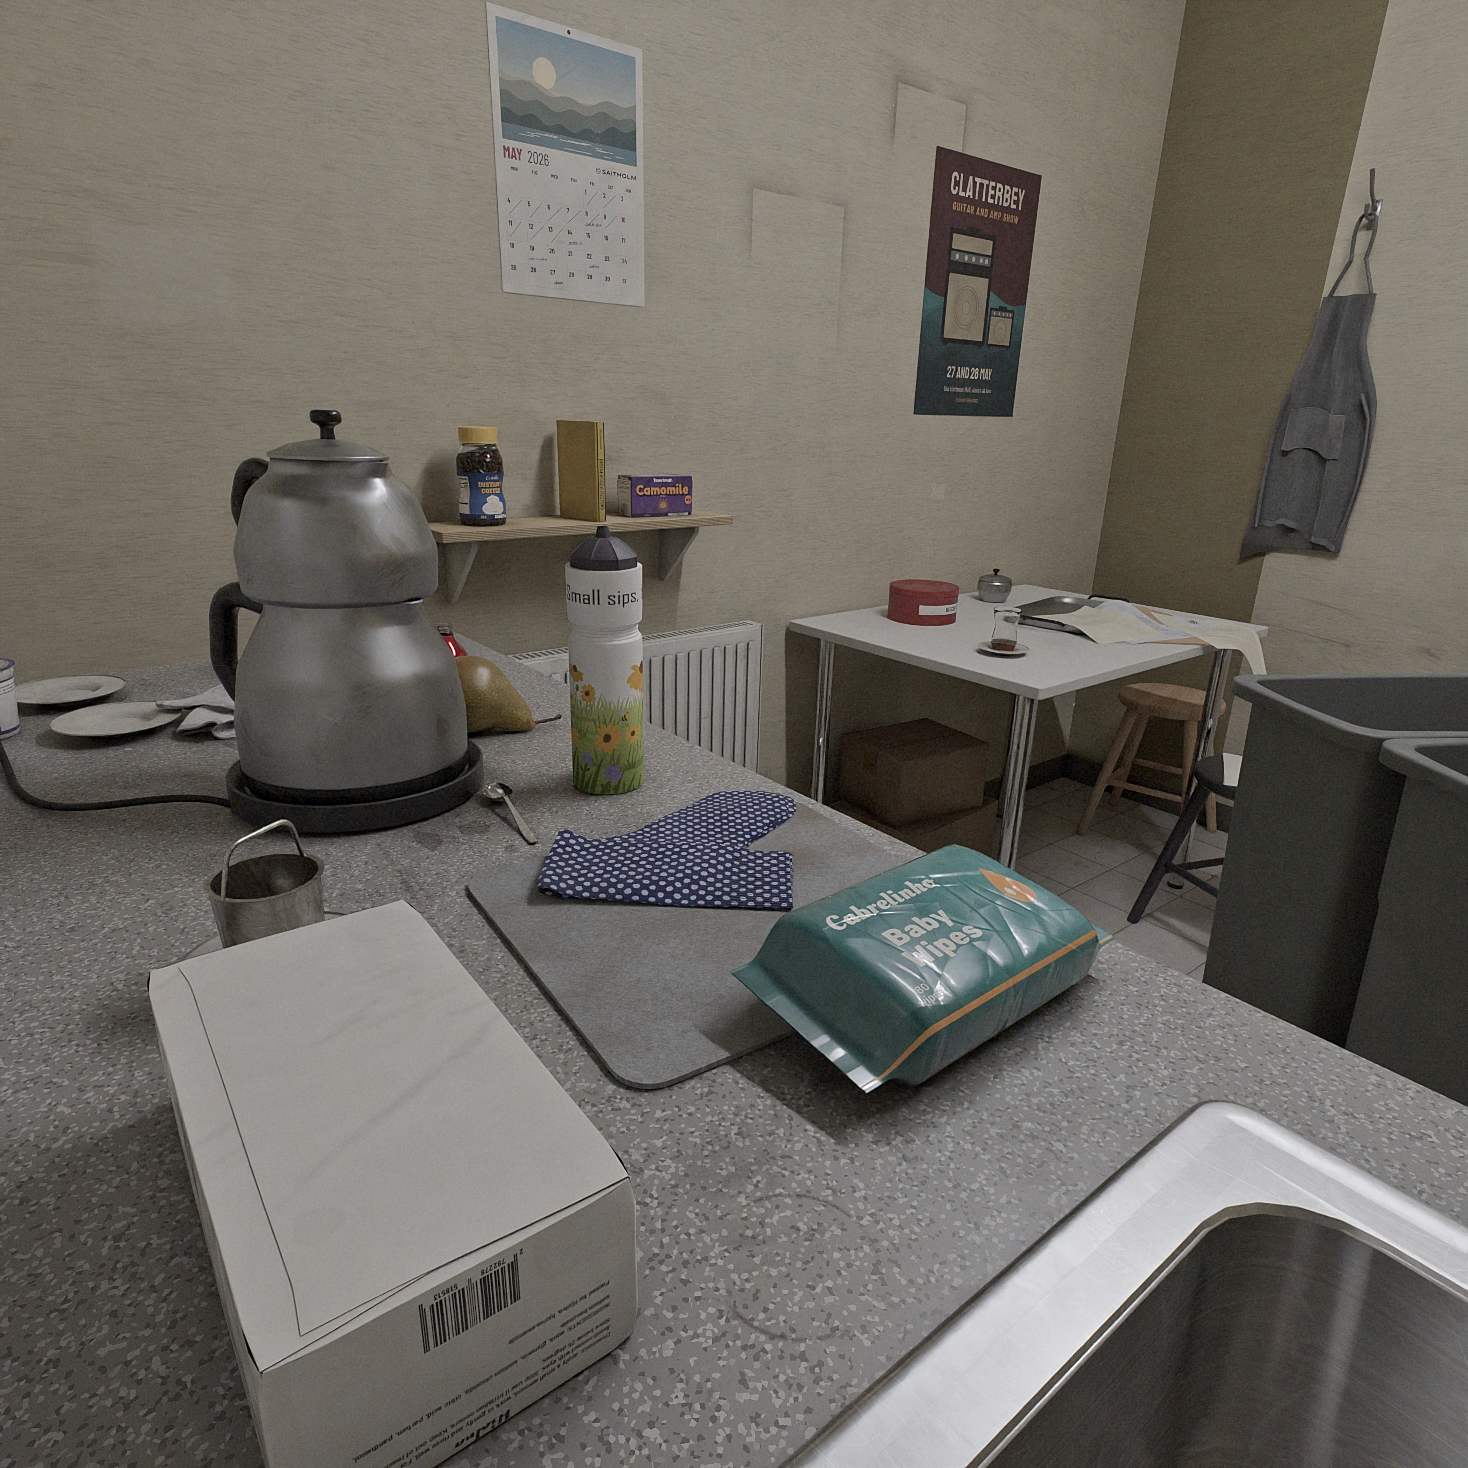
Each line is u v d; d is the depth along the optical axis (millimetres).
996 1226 384
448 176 1554
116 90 1272
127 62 1271
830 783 2584
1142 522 2976
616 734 780
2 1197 387
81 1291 348
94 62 1251
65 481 1349
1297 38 2431
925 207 2224
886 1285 357
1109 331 2815
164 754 863
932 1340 332
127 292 1335
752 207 1930
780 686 2359
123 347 1349
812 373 2147
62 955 552
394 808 717
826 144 2002
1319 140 2433
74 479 1355
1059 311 2642
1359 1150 430
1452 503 2356
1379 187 2354
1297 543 2624
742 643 2100
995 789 3121
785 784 2470
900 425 2372
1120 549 3049
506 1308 290
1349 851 1192
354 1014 389
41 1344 329
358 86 1442
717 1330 338
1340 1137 438
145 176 1314
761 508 2162
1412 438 2395
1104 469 3002
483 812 758
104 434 1362
